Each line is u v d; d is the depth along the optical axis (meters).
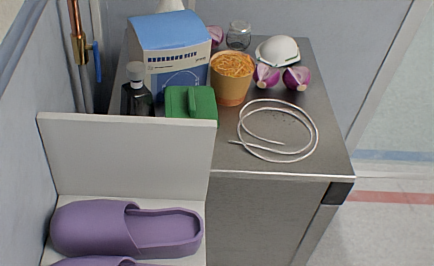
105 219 0.727
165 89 0.976
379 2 1.347
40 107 0.738
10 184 0.615
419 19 1.380
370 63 1.521
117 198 0.869
